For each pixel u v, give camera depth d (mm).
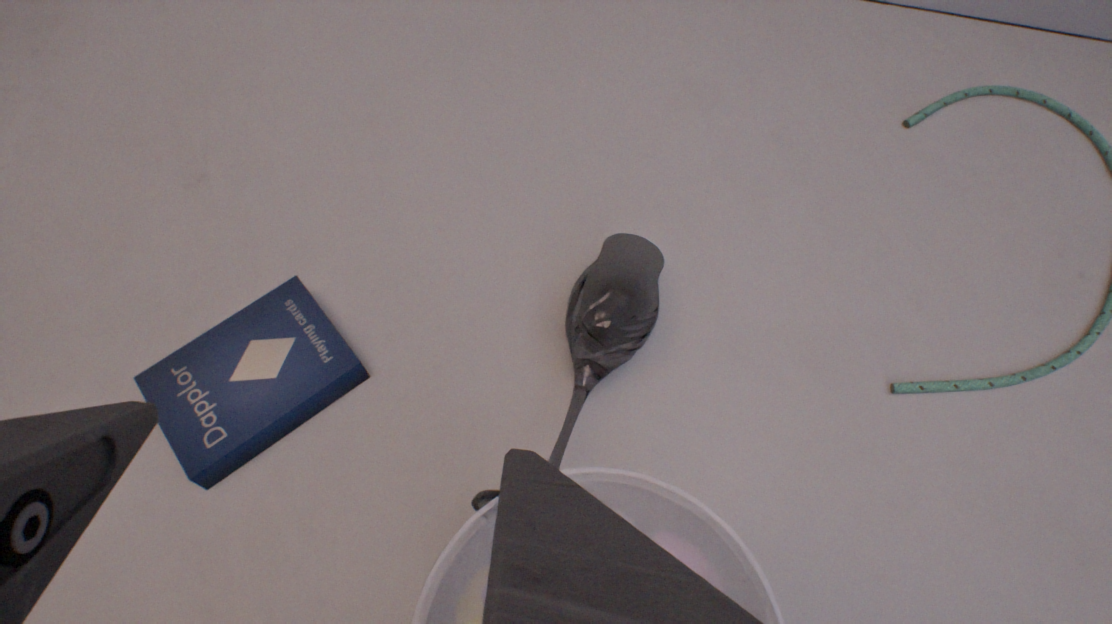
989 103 441
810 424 344
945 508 322
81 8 519
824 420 345
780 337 367
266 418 336
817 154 426
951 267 384
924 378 353
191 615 311
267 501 335
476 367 365
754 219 404
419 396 358
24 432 80
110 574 321
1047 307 370
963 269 383
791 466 334
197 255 406
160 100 468
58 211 426
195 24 505
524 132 443
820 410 347
